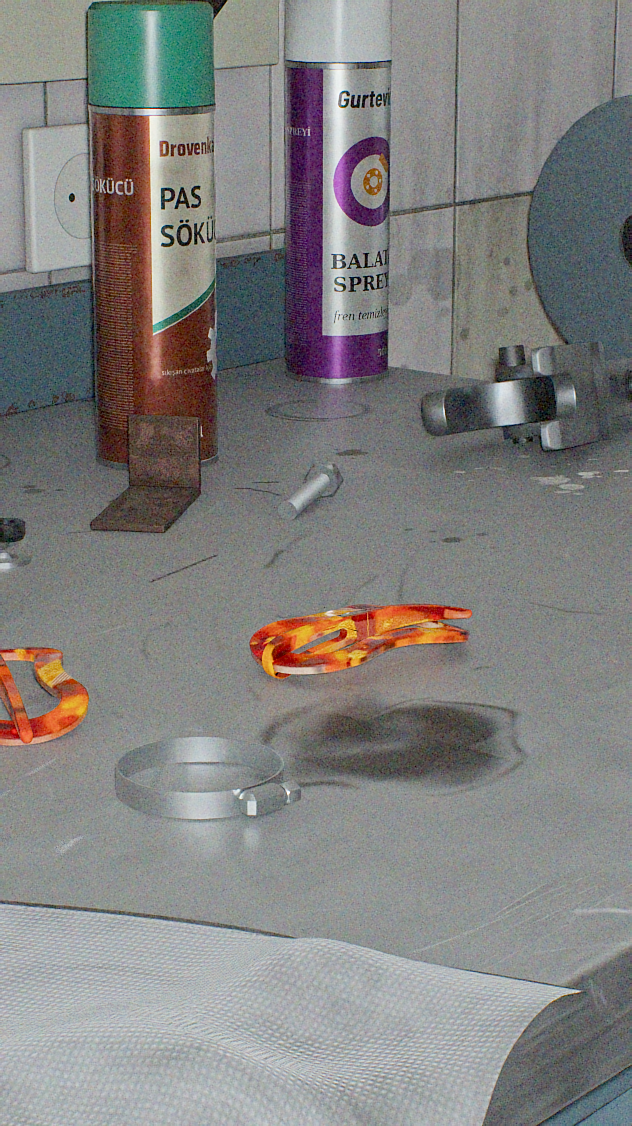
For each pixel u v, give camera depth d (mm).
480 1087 619
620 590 1081
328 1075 620
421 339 1762
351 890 753
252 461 1326
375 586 1086
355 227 1514
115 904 742
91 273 1496
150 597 1068
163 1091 596
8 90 1420
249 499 1243
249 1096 597
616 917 734
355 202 1511
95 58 1260
